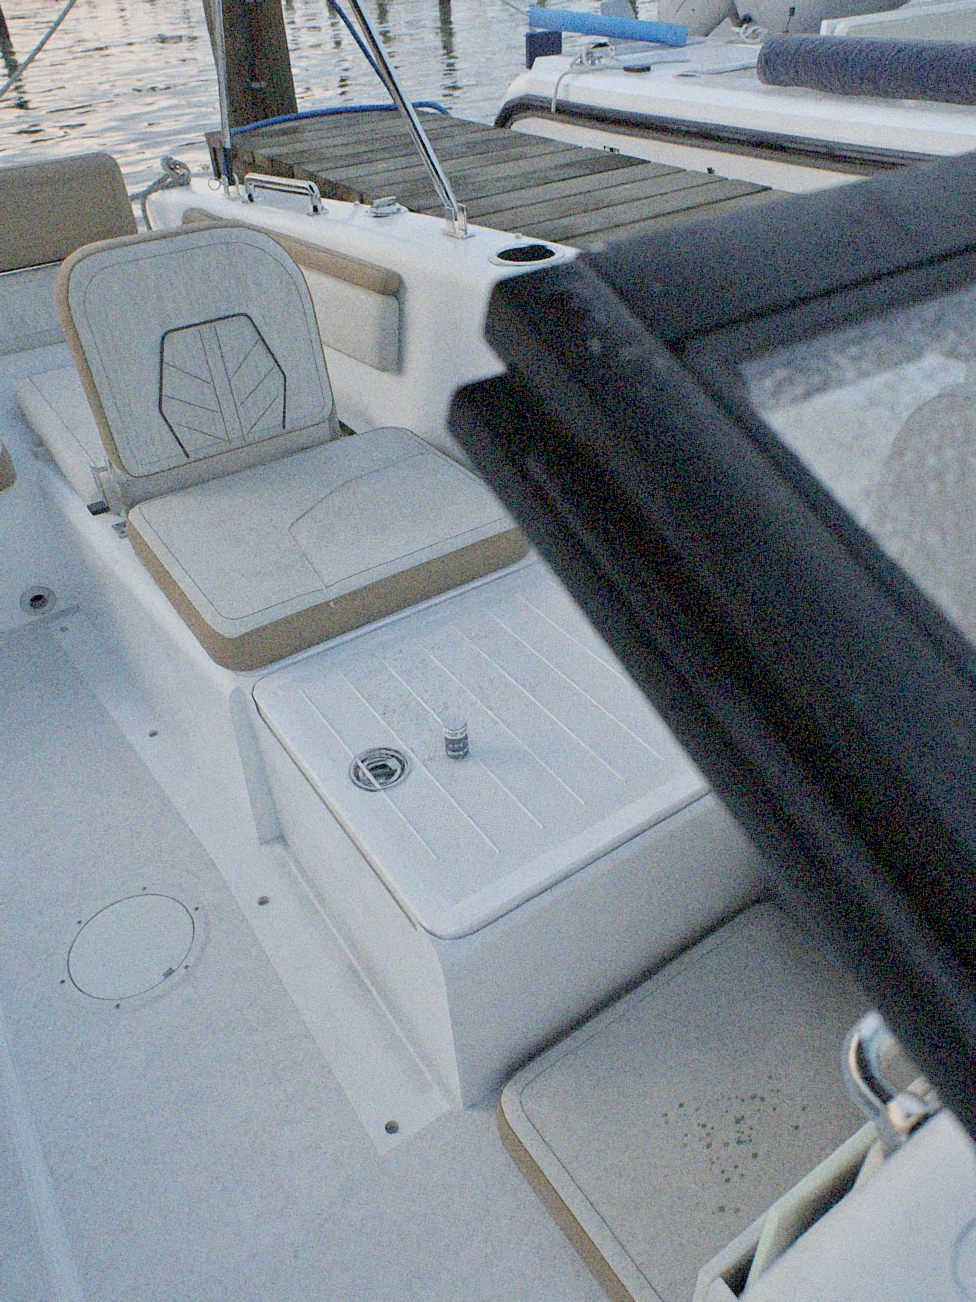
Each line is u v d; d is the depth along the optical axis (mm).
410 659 1231
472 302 1460
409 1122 1053
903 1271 363
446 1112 1060
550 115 3116
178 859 1363
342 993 1183
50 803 1461
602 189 2451
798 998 1079
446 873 956
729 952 1136
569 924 987
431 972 942
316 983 1196
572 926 993
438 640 1260
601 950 1058
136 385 1378
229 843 1383
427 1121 1053
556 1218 949
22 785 1495
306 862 1306
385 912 1013
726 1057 1030
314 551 1316
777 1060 1025
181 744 1554
